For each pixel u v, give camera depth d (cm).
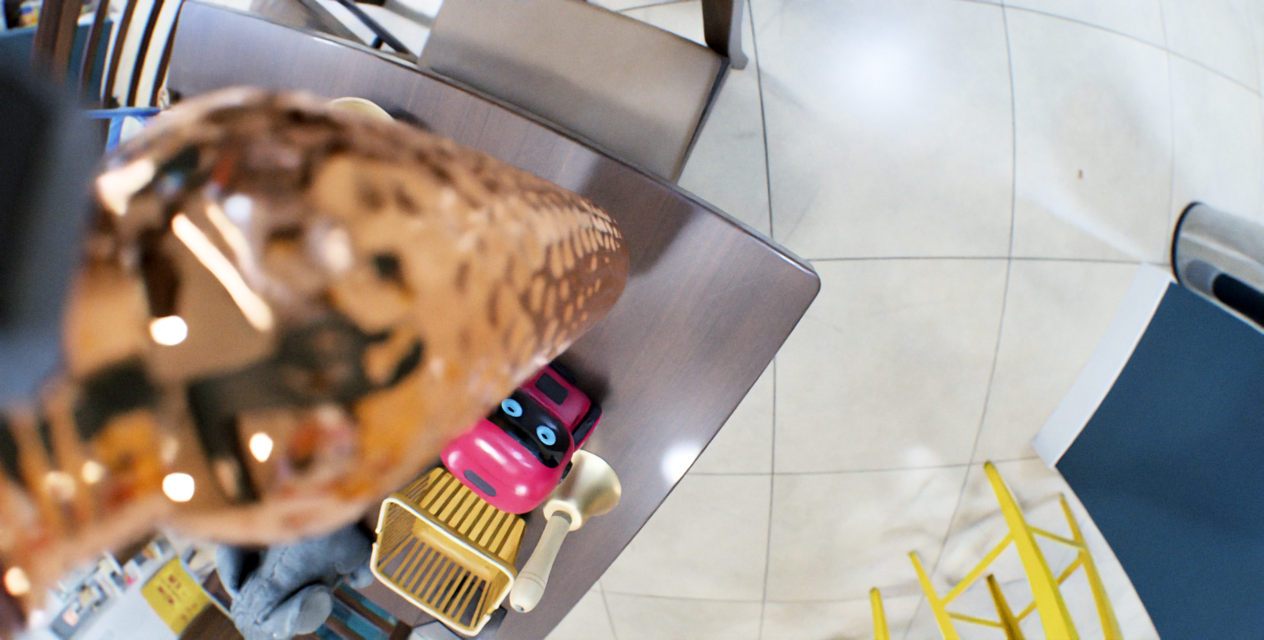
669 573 151.7
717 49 50.5
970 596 131.3
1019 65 70.0
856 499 123.9
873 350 105.7
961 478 113.8
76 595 203.8
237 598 38.3
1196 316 55.7
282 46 30.3
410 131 7.0
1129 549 58.0
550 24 51.4
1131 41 55.0
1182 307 60.6
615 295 21.7
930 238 92.0
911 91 80.4
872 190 91.4
